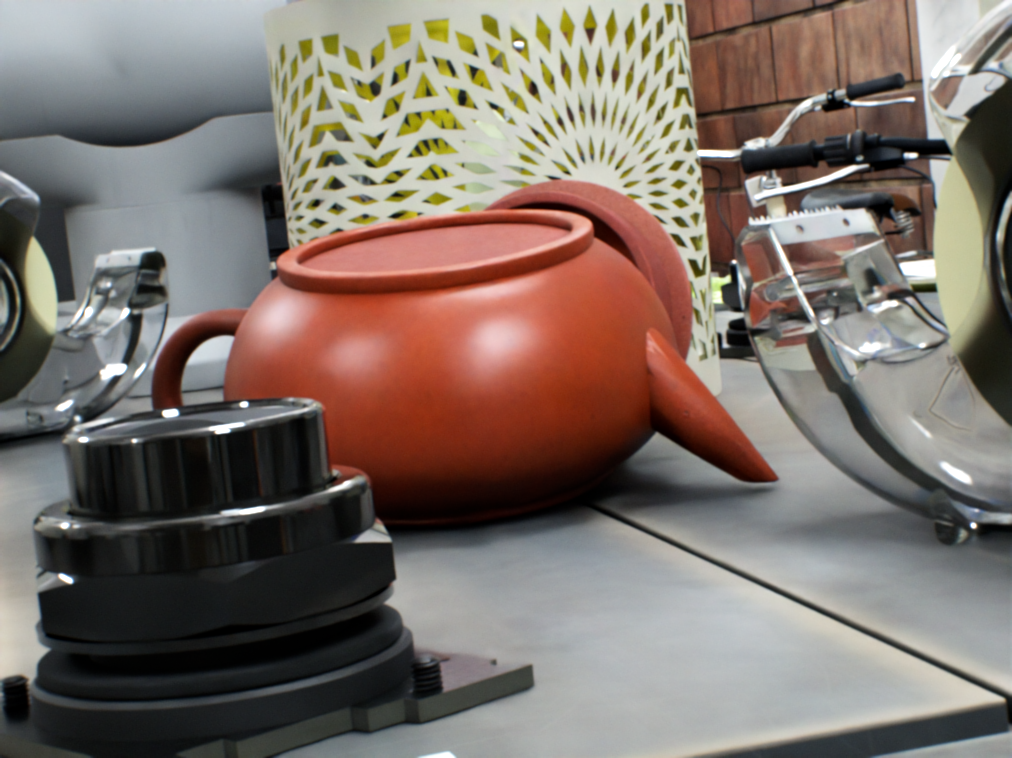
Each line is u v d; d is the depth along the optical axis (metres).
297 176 0.493
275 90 0.499
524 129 0.466
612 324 0.357
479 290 0.350
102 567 0.229
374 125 0.471
